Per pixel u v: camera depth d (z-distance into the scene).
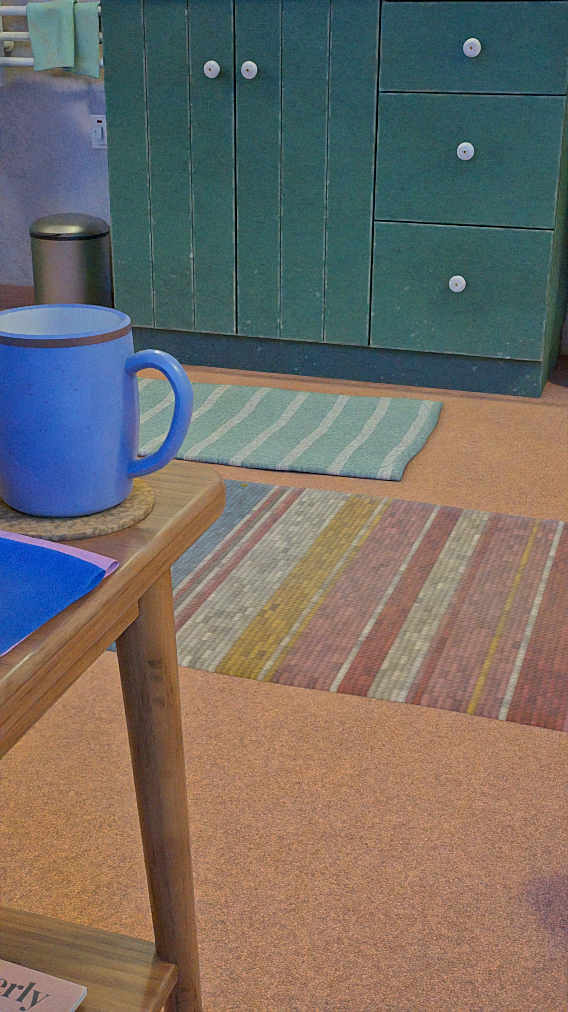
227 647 1.557
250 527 1.937
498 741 1.361
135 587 0.566
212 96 2.595
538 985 1.011
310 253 2.649
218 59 2.563
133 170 2.716
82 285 3.116
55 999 0.744
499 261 2.520
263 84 2.550
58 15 3.018
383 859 1.165
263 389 2.670
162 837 0.747
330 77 2.499
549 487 2.128
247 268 2.710
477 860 1.164
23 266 3.435
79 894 1.115
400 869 1.151
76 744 1.351
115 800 1.252
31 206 3.359
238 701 1.439
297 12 2.474
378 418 2.477
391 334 2.654
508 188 2.462
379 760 1.324
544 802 1.253
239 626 1.612
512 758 1.329
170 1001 0.806
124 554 0.574
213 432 2.394
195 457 2.242
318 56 2.492
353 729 1.383
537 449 2.324
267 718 1.404
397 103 2.474
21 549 0.543
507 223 2.487
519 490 2.114
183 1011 0.807
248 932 1.069
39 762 1.317
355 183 2.561
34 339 0.564
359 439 2.354
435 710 1.422
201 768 1.308
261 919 1.085
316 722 1.396
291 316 2.716
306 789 1.272
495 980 1.016
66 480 0.591
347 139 2.533
